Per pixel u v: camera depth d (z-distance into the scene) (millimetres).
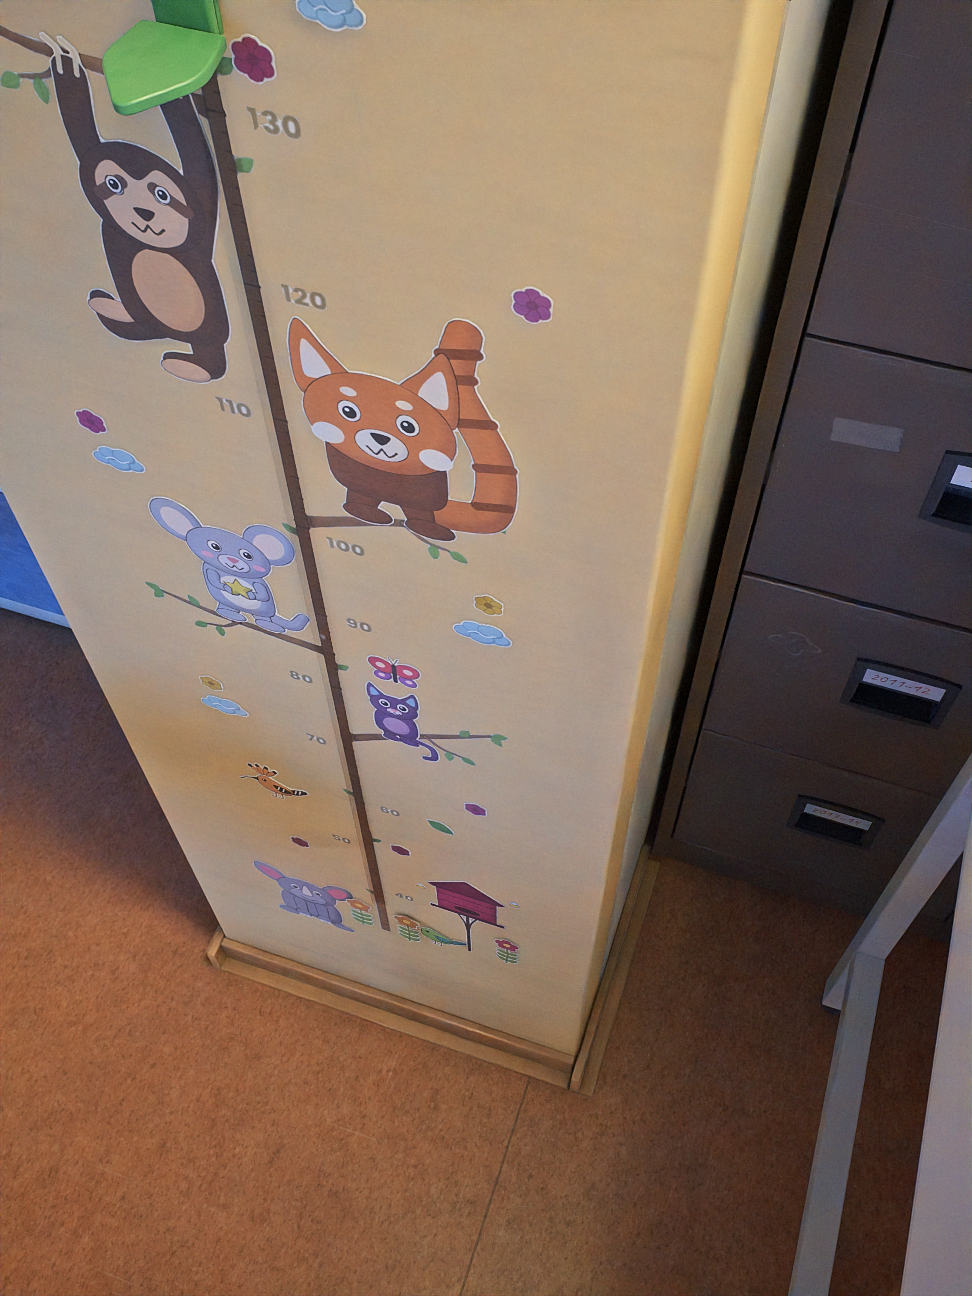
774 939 1720
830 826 1581
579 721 919
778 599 1239
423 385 683
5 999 1678
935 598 1167
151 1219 1530
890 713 1322
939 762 1372
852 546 1147
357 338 673
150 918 1739
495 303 621
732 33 475
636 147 526
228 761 1193
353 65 539
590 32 492
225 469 810
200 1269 1500
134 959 1708
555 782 1009
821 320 958
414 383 685
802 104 805
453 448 717
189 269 671
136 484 859
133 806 1834
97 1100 1606
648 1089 1611
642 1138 1579
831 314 950
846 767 1441
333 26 526
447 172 568
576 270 588
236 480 816
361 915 1416
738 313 770
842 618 1230
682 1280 1491
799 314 960
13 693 1940
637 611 787
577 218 564
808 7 654
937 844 1234
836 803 1512
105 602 1014
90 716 1917
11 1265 1503
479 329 637
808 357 991
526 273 599
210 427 779
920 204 855
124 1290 1488
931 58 776
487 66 519
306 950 1602
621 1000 1674
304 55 543
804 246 911
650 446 665
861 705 1328
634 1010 1667
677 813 1769
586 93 514
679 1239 1516
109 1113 1598
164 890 1762
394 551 822
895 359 966
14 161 651
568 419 669
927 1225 805
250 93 568
